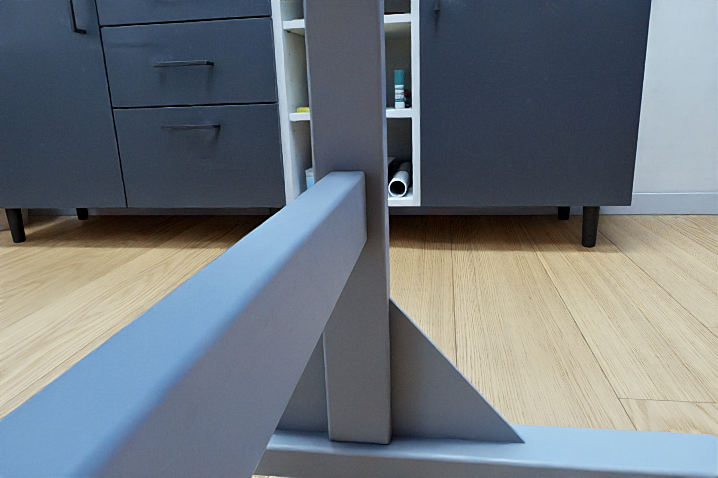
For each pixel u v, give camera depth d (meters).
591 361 0.792
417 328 0.399
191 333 0.117
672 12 1.512
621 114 1.195
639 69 1.165
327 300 0.237
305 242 0.197
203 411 0.111
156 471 0.093
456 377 0.405
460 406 0.411
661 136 1.602
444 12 1.195
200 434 0.110
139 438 0.088
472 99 1.235
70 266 1.353
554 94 1.205
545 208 1.705
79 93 1.378
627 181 1.231
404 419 0.421
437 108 1.252
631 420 0.650
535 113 1.222
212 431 0.116
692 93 1.559
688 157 1.606
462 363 0.800
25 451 0.079
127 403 0.091
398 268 1.244
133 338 0.116
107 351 0.110
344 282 0.279
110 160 1.415
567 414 0.666
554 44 1.178
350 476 0.415
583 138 1.221
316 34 0.341
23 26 1.353
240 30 1.273
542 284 1.109
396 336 0.403
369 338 0.393
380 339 0.391
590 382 0.736
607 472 0.383
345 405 0.411
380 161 0.357
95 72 1.357
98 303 1.094
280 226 0.212
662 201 1.645
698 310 0.955
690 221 1.568
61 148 1.428
